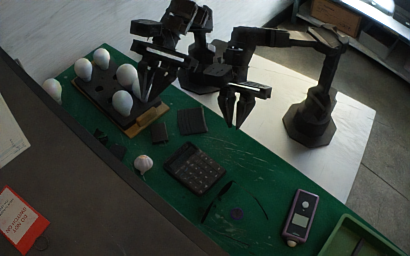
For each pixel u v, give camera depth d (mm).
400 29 1761
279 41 672
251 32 653
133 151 978
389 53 2051
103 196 537
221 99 725
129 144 992
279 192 866
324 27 815
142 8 1352
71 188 550
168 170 917
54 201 538
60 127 626
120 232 501
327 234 784
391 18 1832
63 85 1162
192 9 640
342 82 2063
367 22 2281
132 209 521
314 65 2166
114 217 515
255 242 797
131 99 964
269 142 1149
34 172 574
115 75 1124
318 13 2248
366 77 2078
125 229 503
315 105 1057
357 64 2155
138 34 575
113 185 547
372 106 1931
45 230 510
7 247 495
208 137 983
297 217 791
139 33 573
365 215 1540
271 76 1324
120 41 1383
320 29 816
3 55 788
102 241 494
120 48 1409
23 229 509
